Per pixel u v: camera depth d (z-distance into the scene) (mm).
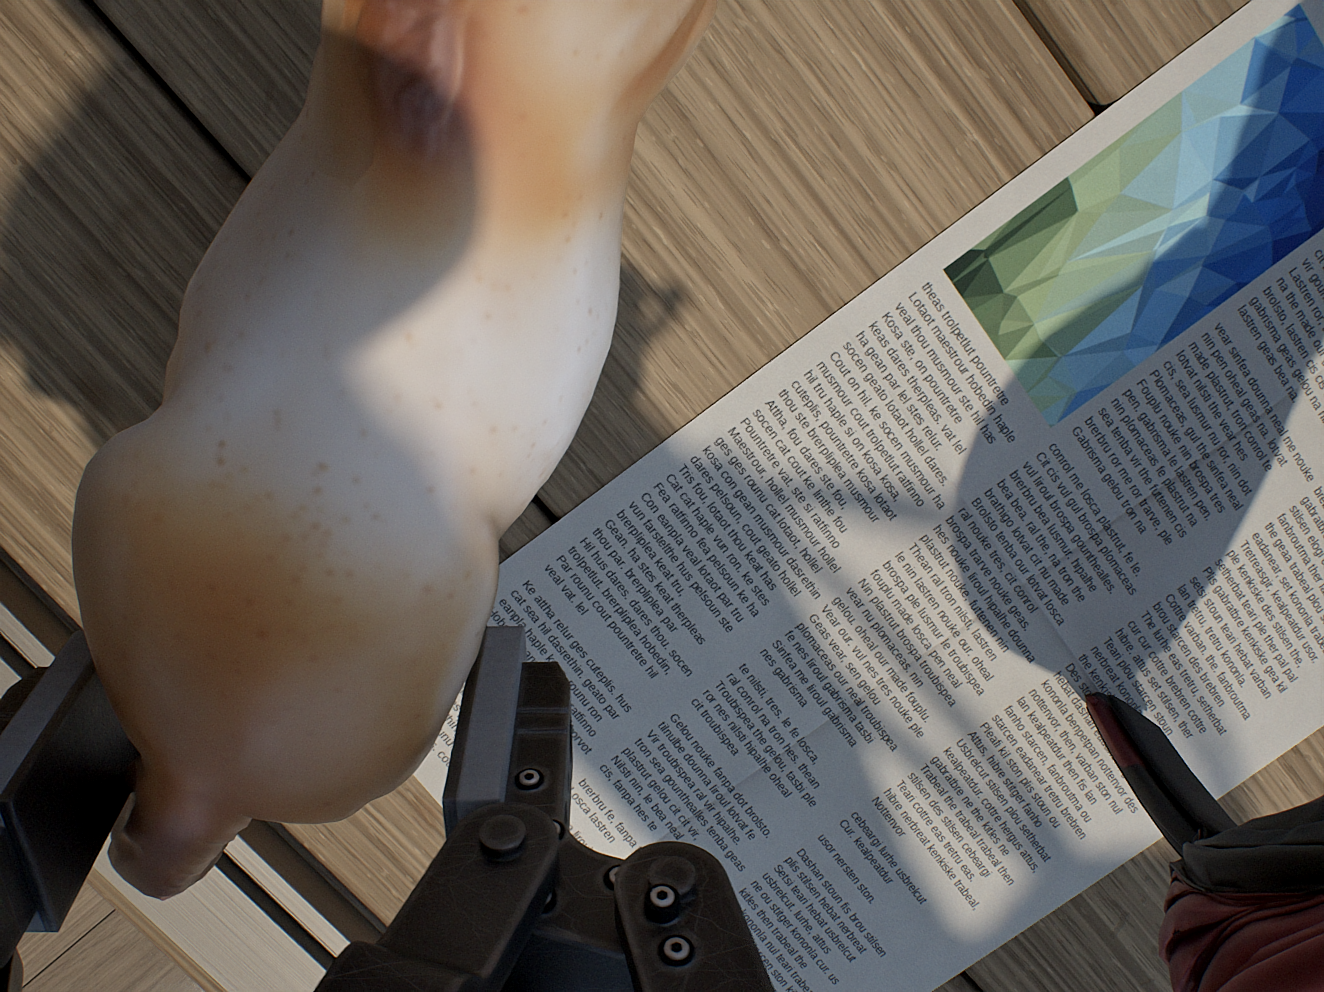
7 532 246
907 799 265
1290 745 265
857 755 262
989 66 231
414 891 114
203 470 117
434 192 114
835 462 247
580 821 264
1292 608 258
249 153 230
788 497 248
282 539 117
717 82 230
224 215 233
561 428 135
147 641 123
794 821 266
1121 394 246
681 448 245
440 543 122
